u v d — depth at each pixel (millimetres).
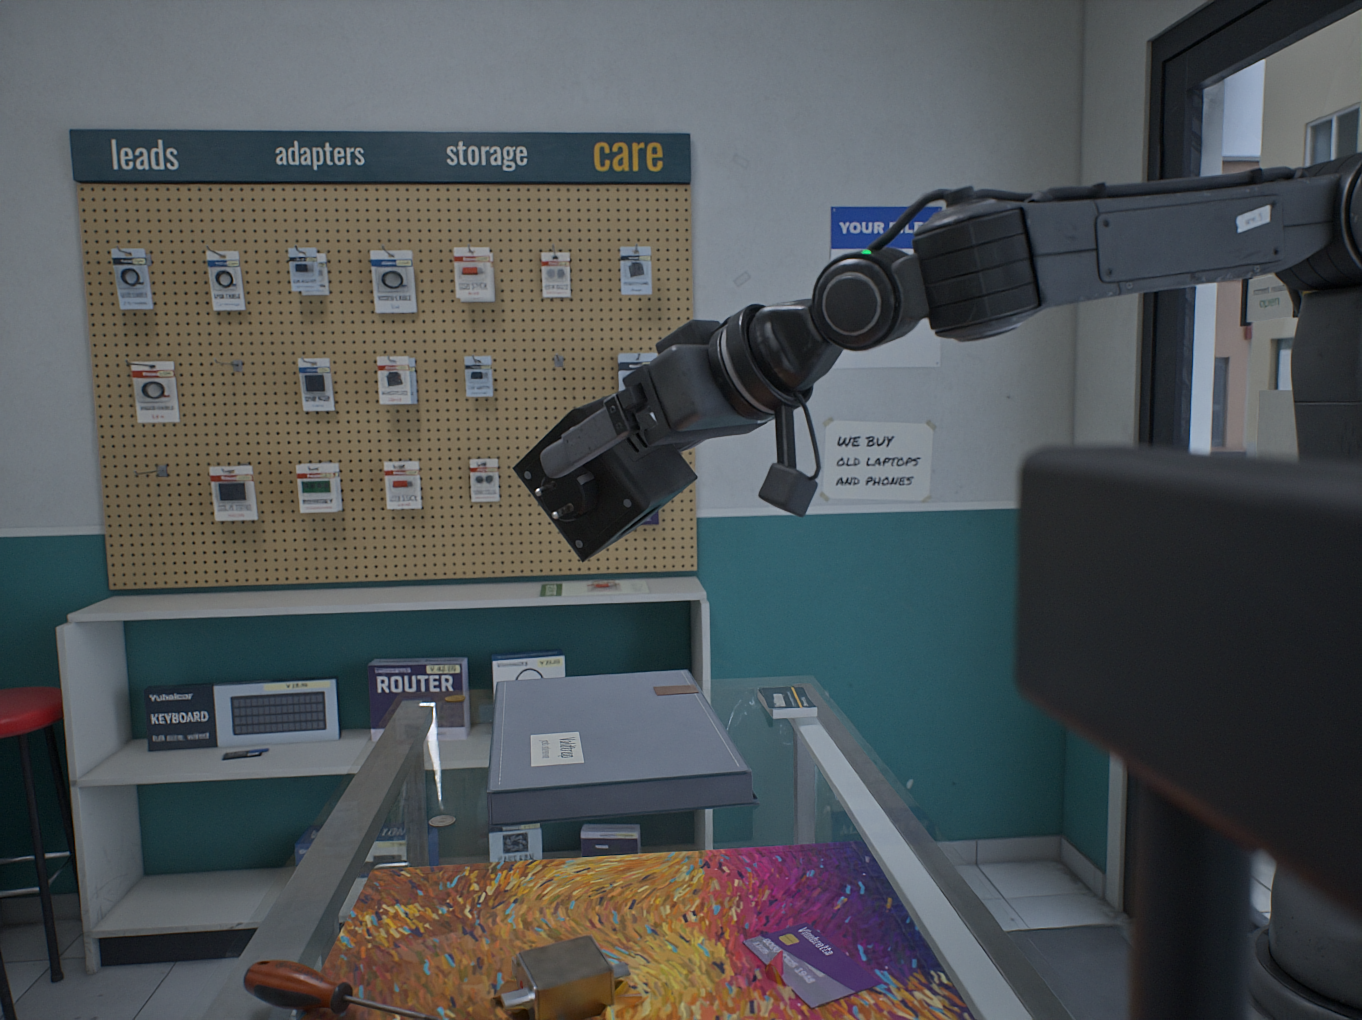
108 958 2352
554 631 2617
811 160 2546
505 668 2460
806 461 2630
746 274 2562
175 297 2420
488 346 2501
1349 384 573
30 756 2275
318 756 2394
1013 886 2662
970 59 2555
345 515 2514
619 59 2475
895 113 2552
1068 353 2664
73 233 2403
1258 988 653
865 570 2677
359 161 2410
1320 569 135
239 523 2492
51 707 2288
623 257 2413
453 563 2552
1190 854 181
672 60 2487
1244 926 183
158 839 2581
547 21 2450
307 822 2612
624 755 955
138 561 2480
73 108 2373
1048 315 2647
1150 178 2310
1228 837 179
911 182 2575
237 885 2521
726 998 617
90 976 2314
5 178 2376
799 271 2574
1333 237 555
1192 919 182
